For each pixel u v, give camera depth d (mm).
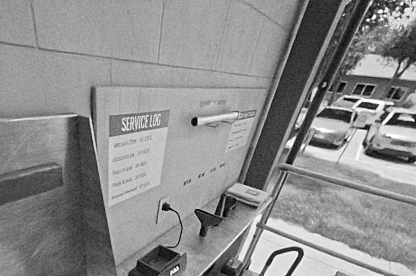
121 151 759
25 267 654
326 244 4764
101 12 543
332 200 6354
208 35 872
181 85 874
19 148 506
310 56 1441
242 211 1586
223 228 1389
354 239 4815
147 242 1171
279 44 1416
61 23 490
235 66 1123
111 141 708
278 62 1531
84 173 656
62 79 538
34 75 491
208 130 1157
